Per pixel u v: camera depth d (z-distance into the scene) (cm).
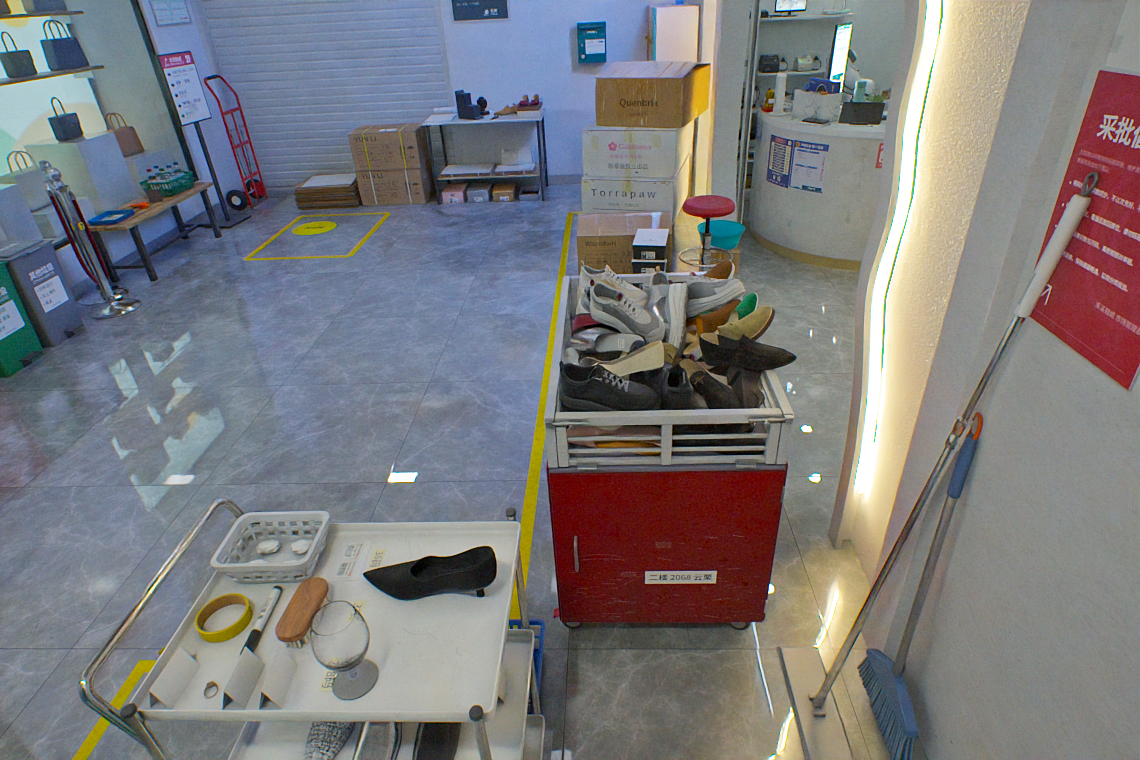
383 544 126.4
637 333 192.6
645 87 443.7
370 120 640.6
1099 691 107.7
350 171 666.8
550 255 493.8
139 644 209.6
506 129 640.9
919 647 171.4
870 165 405.1
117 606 223.4
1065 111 110.8
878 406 206.6
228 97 633.7
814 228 441.2
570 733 178.2
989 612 139.0
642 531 176.1
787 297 410.6
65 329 405.4
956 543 151.8
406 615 111.7
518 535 123.4
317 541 119.0
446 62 611.0
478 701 97.6
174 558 112.5
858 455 209.6
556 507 172.7
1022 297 115.8
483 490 266.2
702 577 184.4
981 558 141.5
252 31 603.1
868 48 558.3
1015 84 119.9
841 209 425.1
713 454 169.3
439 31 597.8
